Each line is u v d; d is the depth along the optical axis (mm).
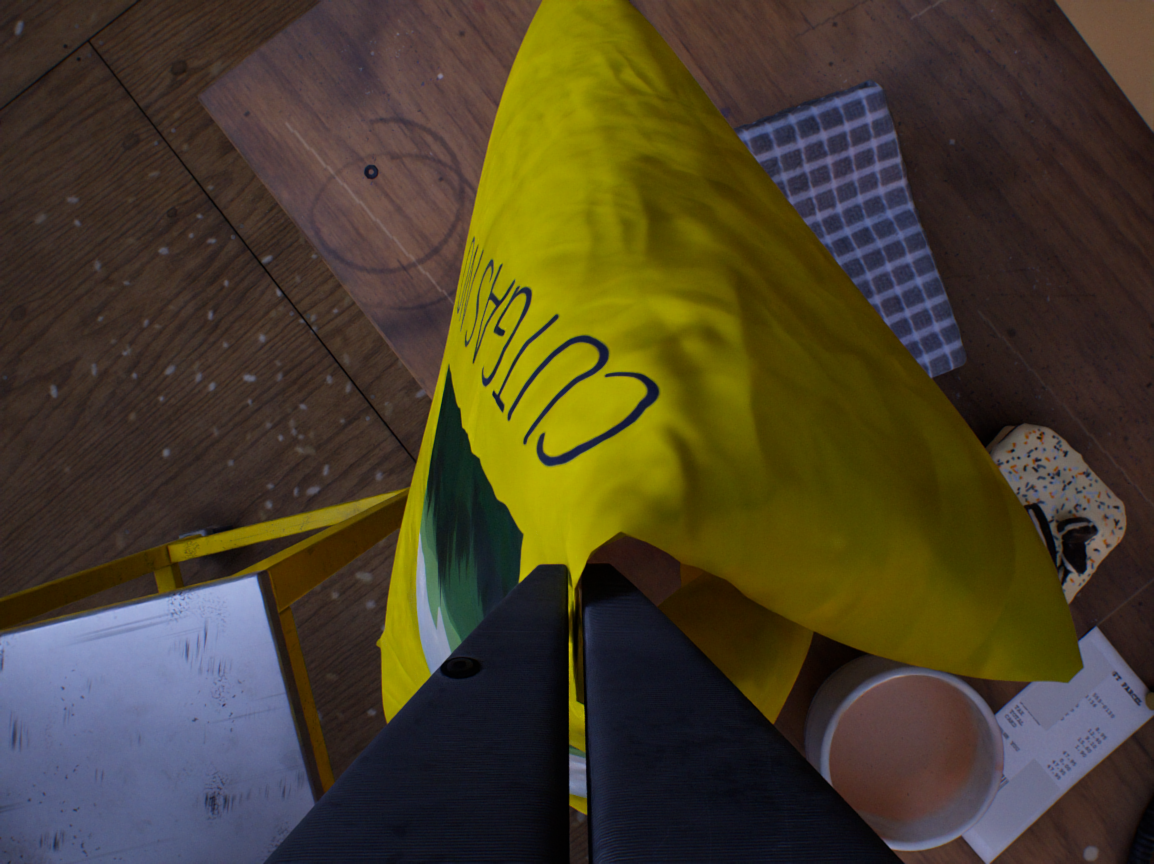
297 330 1324
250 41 1317
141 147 1316
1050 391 480
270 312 1323
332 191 470
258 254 1322
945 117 476
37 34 1310
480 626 115
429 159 471
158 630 471
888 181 415
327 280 1324
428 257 472
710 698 98
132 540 1324
